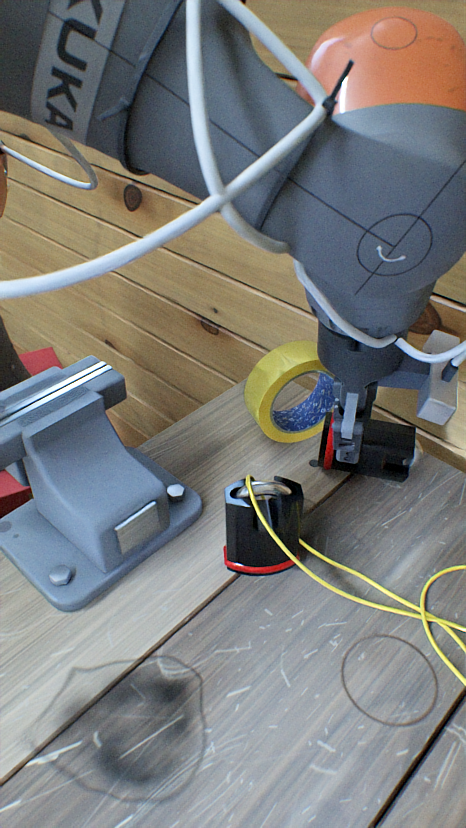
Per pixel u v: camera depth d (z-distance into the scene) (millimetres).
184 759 440
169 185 854
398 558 574
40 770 434
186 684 481
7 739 450
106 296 1111
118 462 564
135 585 551
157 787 426
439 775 432
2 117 1075
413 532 597
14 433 518
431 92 353
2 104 360
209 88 325
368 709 467
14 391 562
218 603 537
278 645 507
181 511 599
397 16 371
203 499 630
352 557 575
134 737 451
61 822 410
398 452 613
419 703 470
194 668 492
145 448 688
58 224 1111
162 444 693
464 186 345
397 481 647
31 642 509
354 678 486
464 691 479
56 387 567
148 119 342
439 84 355
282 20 620
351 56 365
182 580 555
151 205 902
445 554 577
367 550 581
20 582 554
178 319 988
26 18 311
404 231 352
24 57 324
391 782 428
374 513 616
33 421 530
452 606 535
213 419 727
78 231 1075
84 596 527
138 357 1132
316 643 508
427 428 735
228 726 457
